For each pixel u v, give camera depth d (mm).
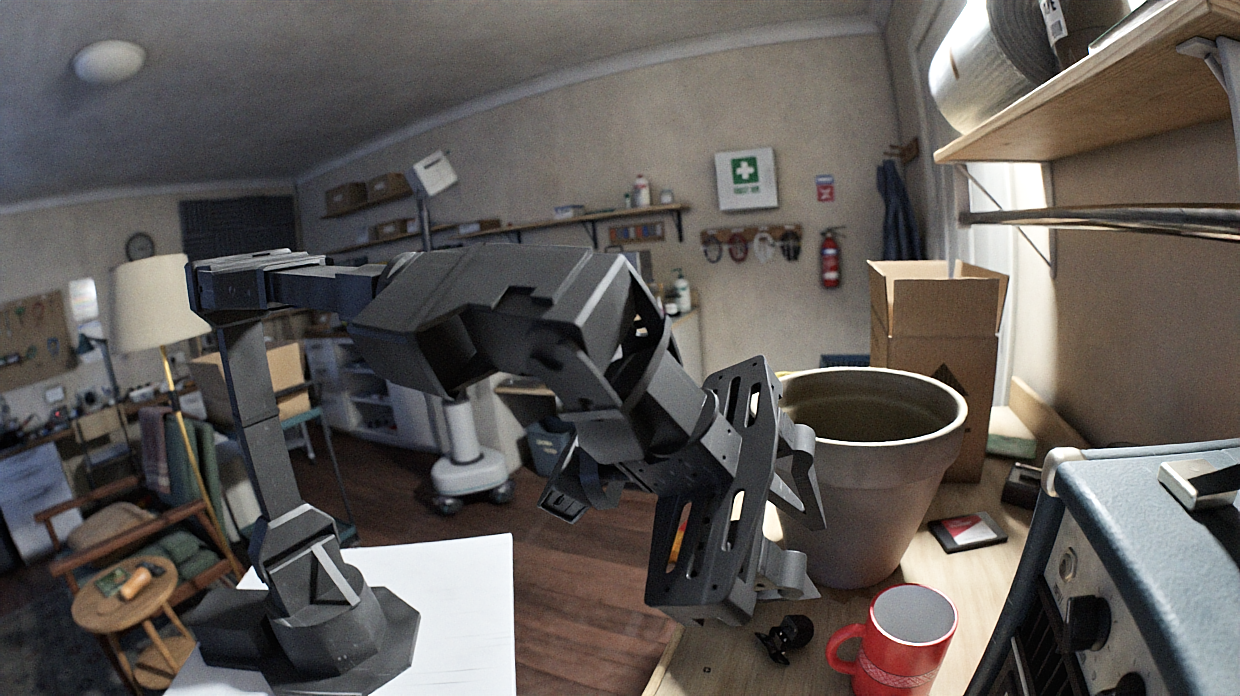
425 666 430
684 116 2462
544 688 1281
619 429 193
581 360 172
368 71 2140
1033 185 692
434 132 3225
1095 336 505
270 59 1679
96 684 920
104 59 1002
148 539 1296
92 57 958
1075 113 300
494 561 623
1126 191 381
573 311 173
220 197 3411
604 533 2147
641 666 1341
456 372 212
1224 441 98
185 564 1377
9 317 1765
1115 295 442
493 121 2991
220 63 1535
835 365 2418
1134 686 61
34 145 1296
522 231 3087
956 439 380
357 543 1988
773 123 2267
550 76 2690
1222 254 205
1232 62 69
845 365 2393
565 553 2020
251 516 2127
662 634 1474
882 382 563
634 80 2528
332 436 3757
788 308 2468
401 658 430
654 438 211
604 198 2787
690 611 180
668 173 2584
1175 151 257
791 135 2243
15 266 1798
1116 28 159
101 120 1487
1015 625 164
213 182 3304
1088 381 526
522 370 203
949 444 374
